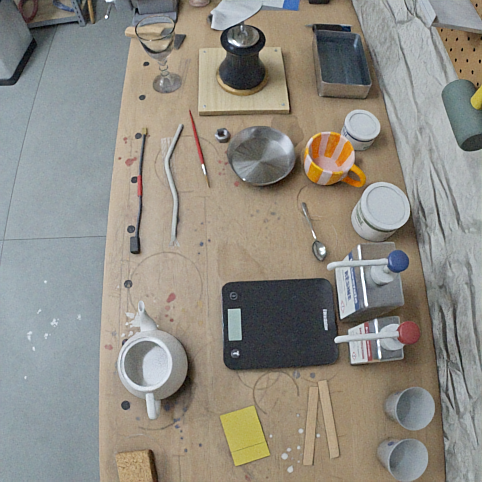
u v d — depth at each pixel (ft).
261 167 2.788
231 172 2.816
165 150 2.879
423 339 2.404
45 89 6.805
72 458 4.644
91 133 6.426
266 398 2.281
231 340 2.346
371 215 2.416
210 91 3.008
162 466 2.127
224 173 2.811
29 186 6.066
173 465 2.131
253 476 2.114
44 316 5.326
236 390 2.297
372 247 2.036
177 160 2.848
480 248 1.900
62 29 7.419
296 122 2.980
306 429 2.207
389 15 2.772
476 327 1.930
